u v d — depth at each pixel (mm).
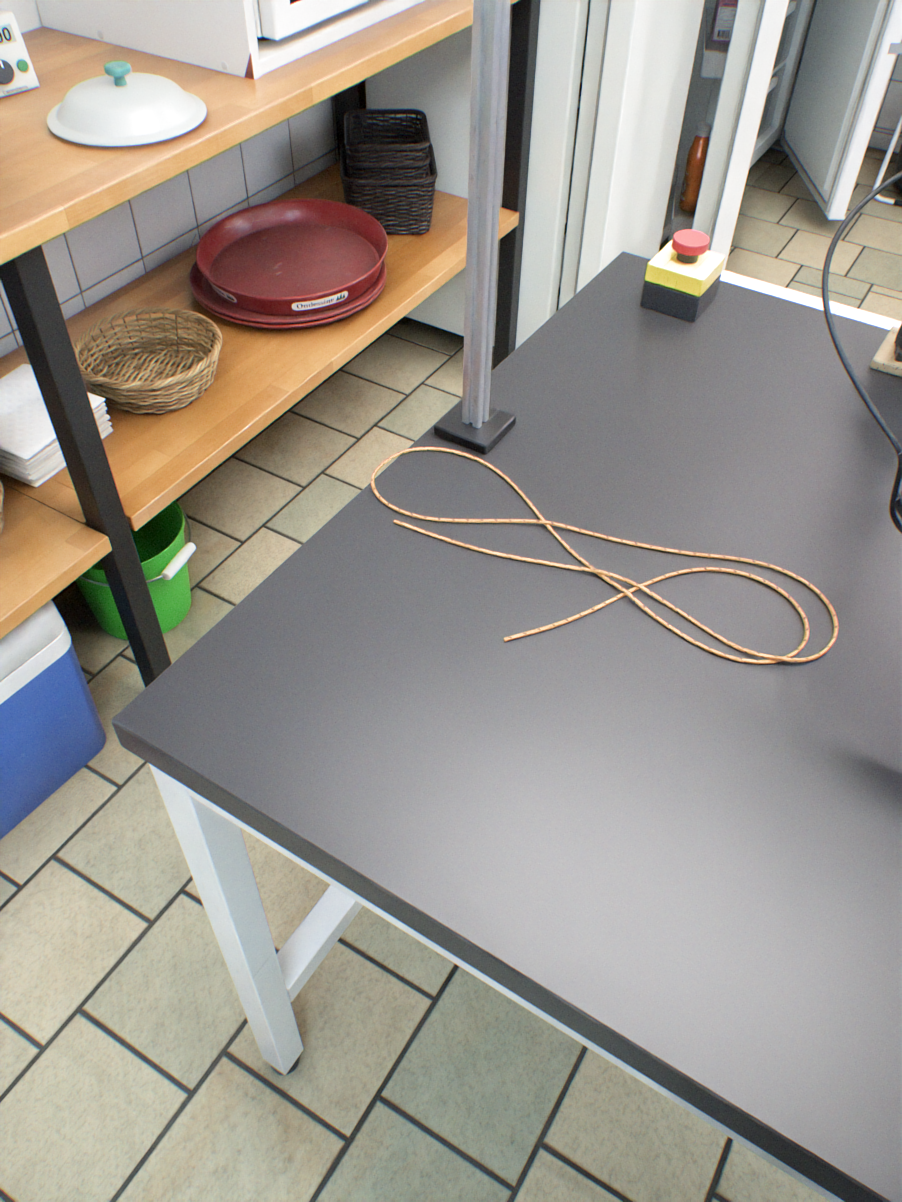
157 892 1422
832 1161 505
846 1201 519
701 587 798
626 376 1012
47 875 1438
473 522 848
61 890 1421
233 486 2066
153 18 1355
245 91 1300
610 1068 1260
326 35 1426
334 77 1354
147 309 1605
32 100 1265
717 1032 550
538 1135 1204
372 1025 1294
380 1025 1294
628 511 863
